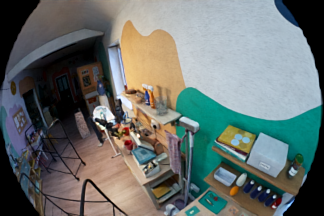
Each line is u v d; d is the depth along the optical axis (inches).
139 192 69.13
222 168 28.66
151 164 45.66
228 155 21.22
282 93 14.05
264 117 18.92
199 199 35.24
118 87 123.80
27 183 31.84
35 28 29.55
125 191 69.87
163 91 48.56
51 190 56.54
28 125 87.87
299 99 10.58
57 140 128.06
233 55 20.93
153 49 44.03
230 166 30.53
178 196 63.81
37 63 112.01
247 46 17.38
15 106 59.31
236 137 22.01
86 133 131.48
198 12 22.60
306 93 8.63
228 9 16.42
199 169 45.07
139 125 78.16
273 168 12.77
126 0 44.75
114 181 77.65
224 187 24.88
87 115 190.47
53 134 142.93
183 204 48.02
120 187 72.88
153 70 49.35
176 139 34.34
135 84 71.11
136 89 72.34
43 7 17.59
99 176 81.34
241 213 23.43
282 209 10.40
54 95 232.20
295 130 12.14
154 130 69.17
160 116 44.08
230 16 17.04
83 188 23.73
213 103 30.30
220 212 28.35
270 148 15.11
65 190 62.23
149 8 35.86
